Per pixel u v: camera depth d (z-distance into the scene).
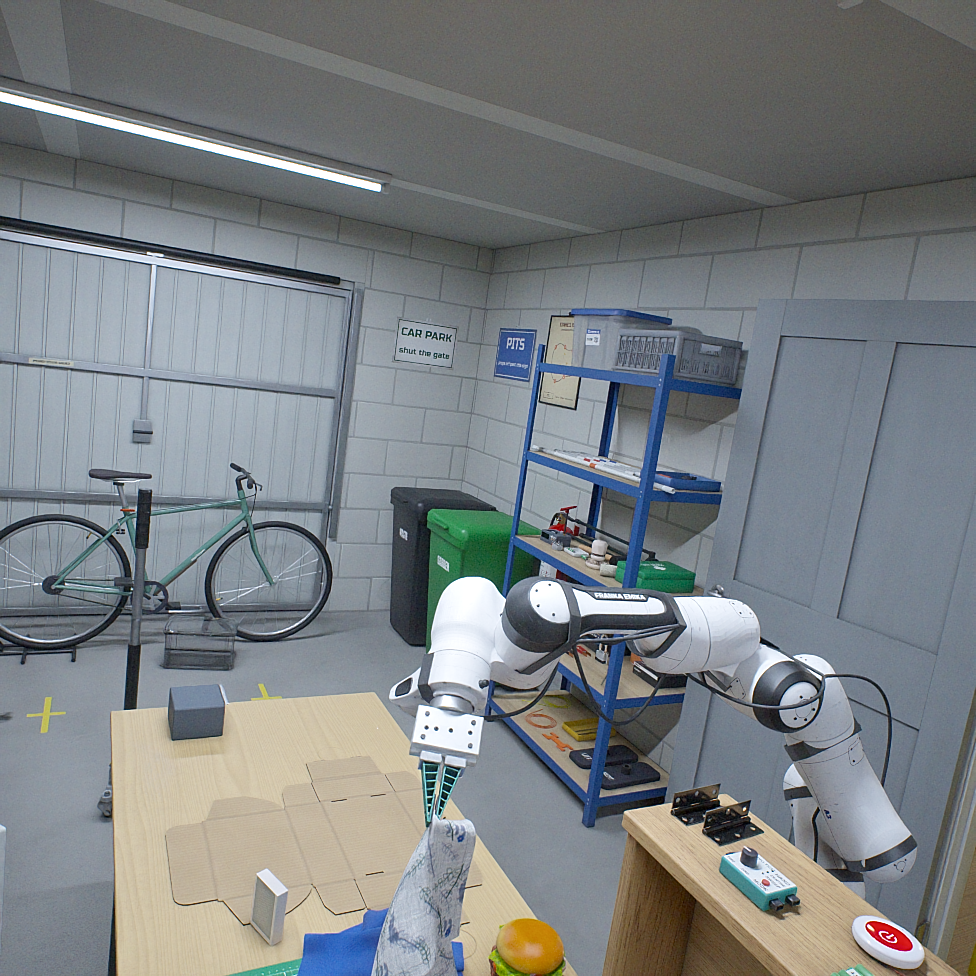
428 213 3.986
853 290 2.548
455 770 0.921
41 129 3.298
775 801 2.535
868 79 1.680
